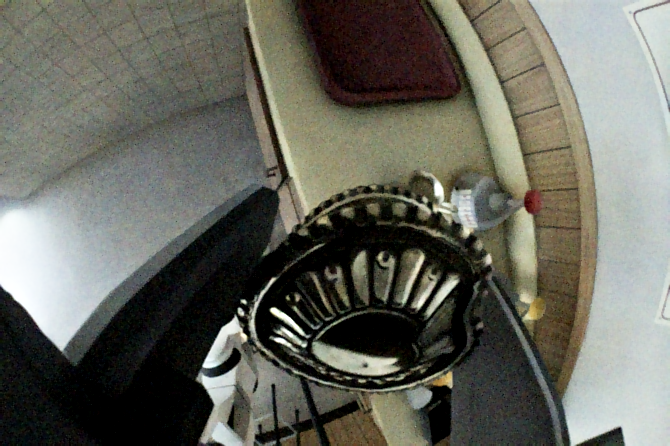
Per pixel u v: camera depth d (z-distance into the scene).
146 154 1.011
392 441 0.450
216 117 1.127
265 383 1.213
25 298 0.623
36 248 0.711
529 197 0.326
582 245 0.323
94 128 0.712
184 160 1.083
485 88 0.451
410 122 0.435
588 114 0.252
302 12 0.328
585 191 0.298
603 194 0.267
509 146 0.453
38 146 0.481
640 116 0.141
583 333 0.316
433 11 0.463
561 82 0.270
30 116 0.323
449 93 0.422
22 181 0.535
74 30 0.231
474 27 0.401
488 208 0.422
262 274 0.051
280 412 1.237
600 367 0.252
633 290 0.200
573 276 0.361
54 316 0.741
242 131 1.173
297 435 1.016
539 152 0.396
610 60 0.154
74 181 0.845
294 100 0.367
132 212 0.993
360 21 0.380
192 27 0.527
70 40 0.248
